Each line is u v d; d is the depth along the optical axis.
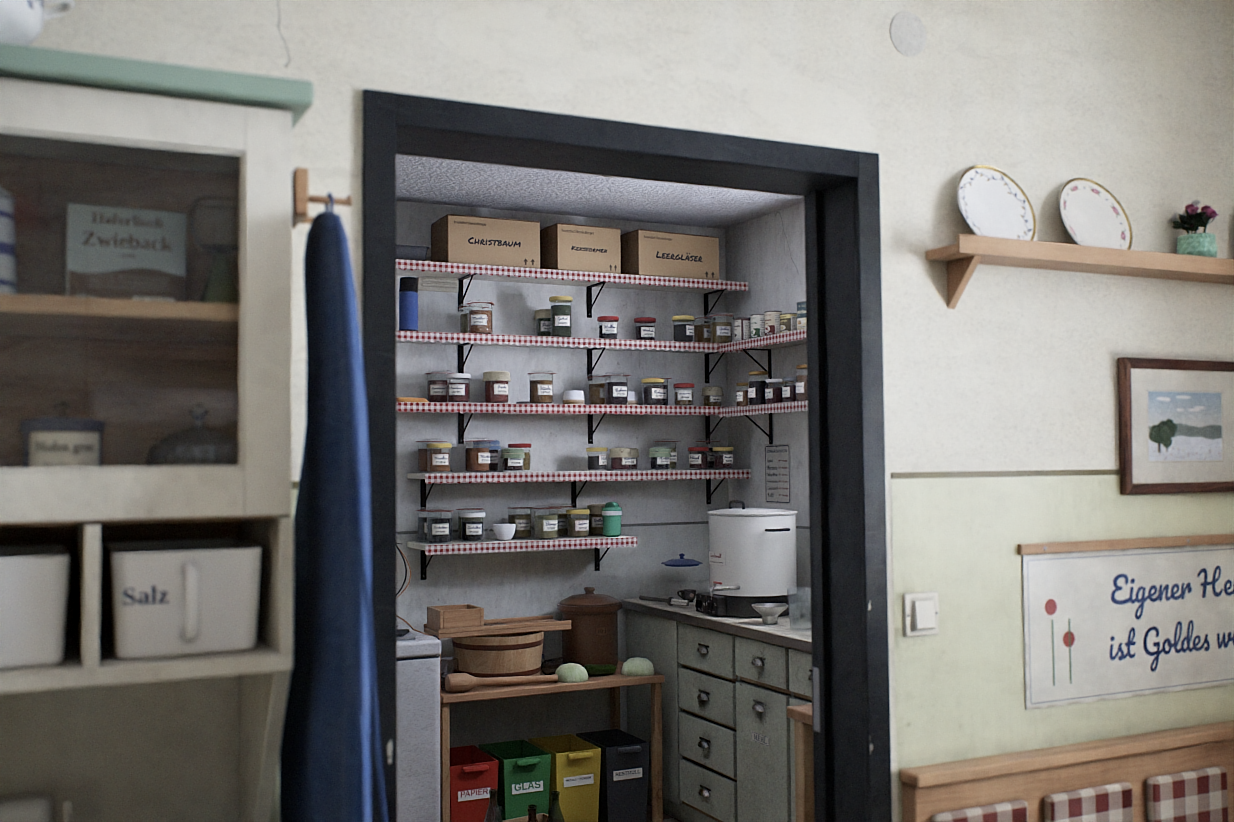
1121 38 2.544
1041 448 2.398
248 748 1.620
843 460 2.250
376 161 1.832
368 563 1.398
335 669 1.452
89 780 1.615
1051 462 2.407
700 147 2.078
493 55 1.933
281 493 1.455
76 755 1.609
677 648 4.994
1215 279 2.574
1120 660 2.457
